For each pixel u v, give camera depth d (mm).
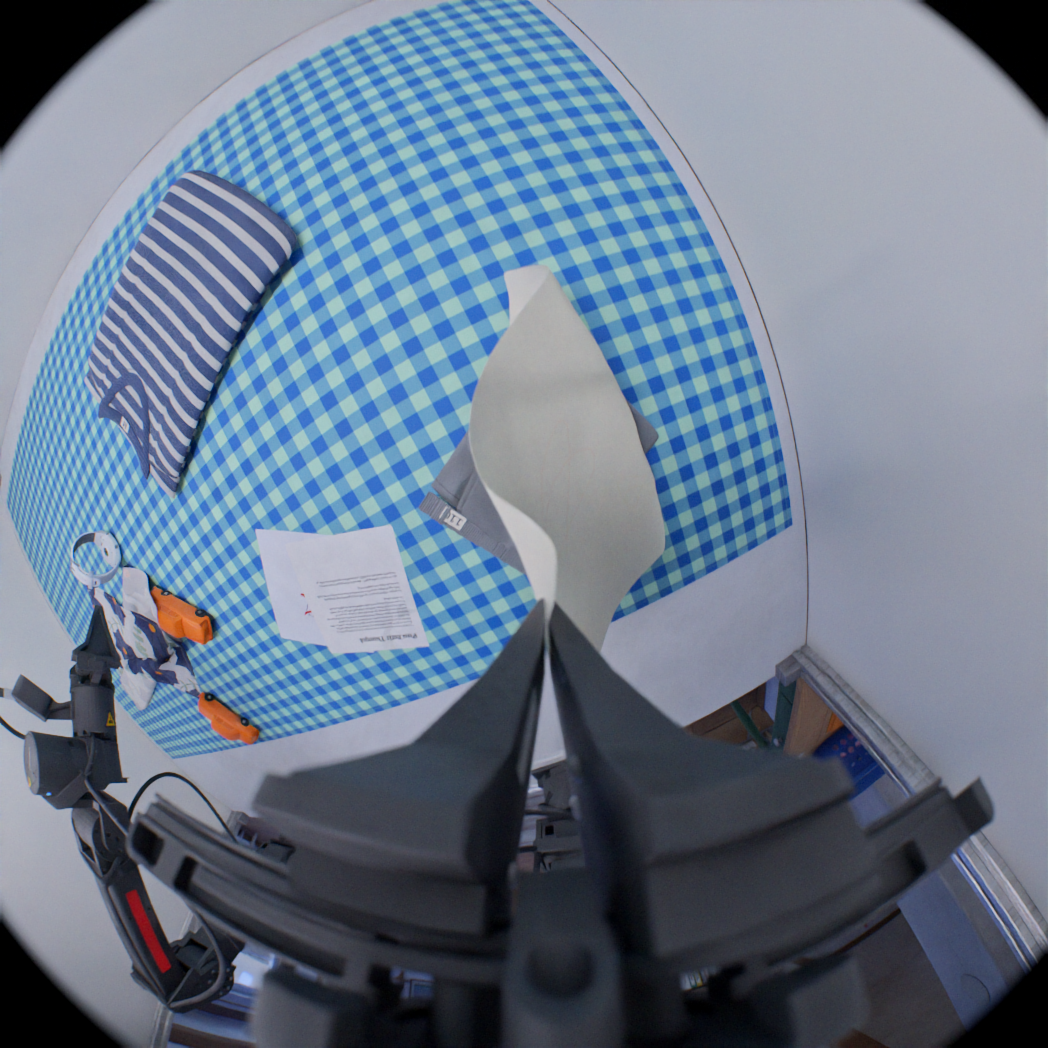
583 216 197
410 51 100
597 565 242
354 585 289
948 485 123
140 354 170
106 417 181
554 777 364
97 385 163
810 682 351
